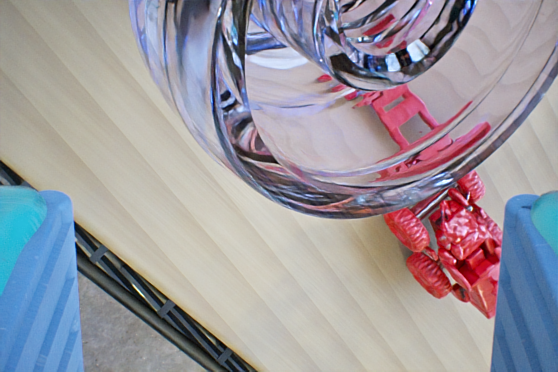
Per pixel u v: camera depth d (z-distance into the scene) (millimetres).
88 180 345
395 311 453
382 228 426
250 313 409
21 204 111
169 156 357
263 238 395
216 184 372
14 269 103
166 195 363
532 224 111
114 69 331
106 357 1351
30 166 331
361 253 426
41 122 327
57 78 323
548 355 99
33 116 324
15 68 314
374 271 435
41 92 322
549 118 449
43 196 116
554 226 109
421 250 416
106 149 343
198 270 386
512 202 115
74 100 329
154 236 369
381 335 455
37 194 114
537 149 454
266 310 413
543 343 101
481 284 427
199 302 393
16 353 96
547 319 101
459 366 494
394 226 418
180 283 384
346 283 429
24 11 308
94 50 325
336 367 449
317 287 422
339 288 429
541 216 111
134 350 1369
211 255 386
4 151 325
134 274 488
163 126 350
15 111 320
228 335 408
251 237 392
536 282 106
